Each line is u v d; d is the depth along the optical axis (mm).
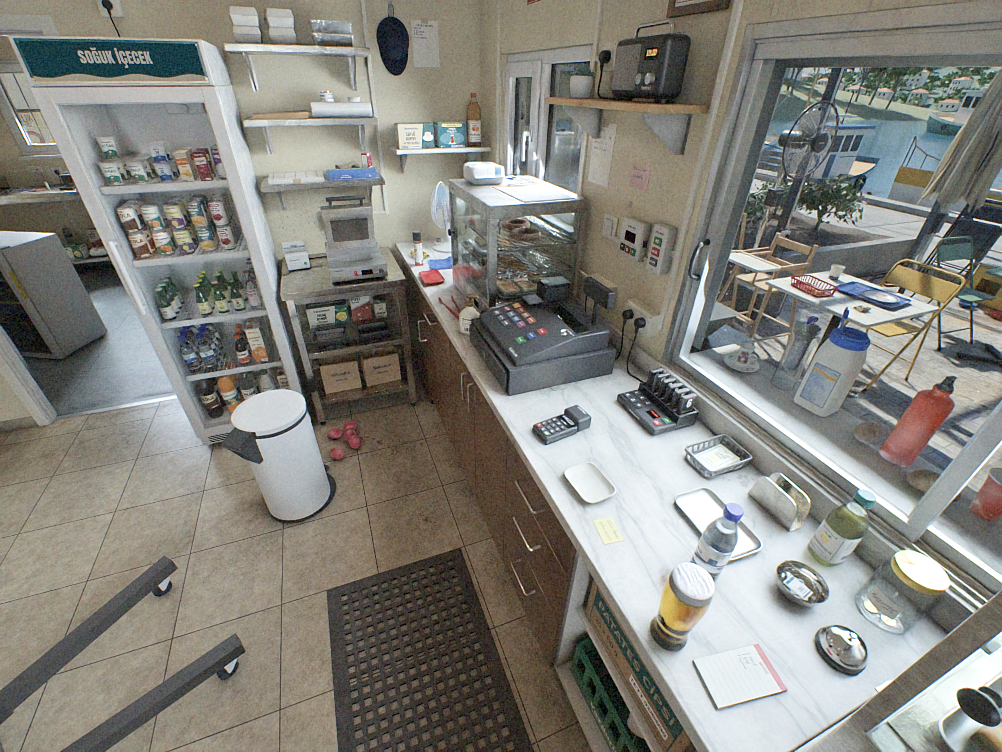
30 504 2197
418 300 2658
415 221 2891
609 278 1755
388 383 2840
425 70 2466
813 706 754
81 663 1599
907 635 855
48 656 1482
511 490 1553
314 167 2520
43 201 4214
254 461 1889
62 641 1524
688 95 1226
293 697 1531
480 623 1754
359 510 2215
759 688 770
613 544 1022
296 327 2366
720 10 1083
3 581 1853
